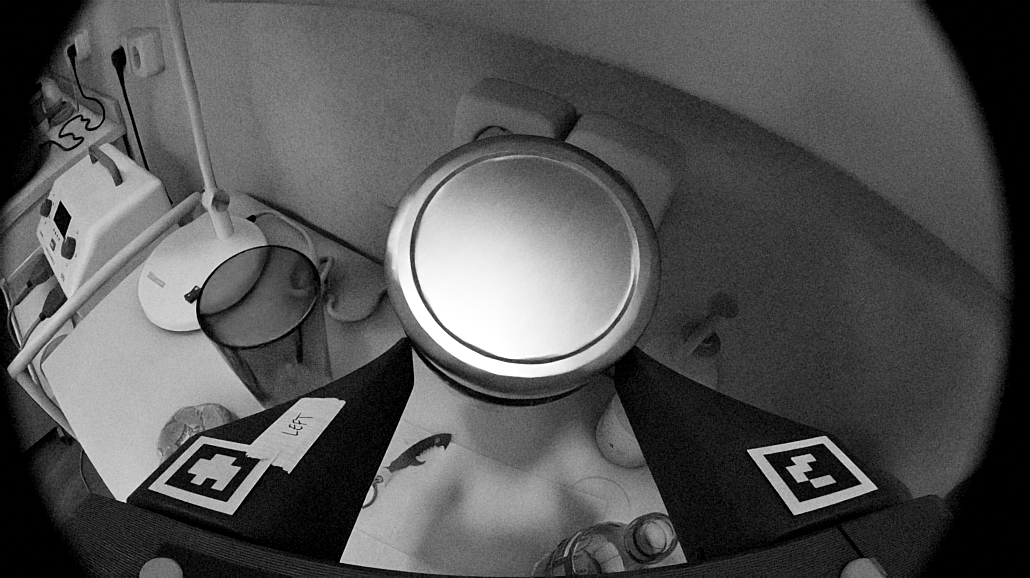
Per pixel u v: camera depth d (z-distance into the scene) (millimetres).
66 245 429
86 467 898
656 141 272
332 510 69
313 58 372
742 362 362
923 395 270
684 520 71
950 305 219
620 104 281
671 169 259
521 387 108
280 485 59
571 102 297
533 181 125
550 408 405
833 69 90
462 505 333
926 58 69
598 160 128
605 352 111
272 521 52
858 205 231
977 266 89
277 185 531
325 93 394
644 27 112
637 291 116
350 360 412
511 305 114
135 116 655
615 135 270
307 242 510
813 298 290
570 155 127
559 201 123
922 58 70
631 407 117
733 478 61
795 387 347
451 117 350
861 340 284
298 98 415
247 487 55
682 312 363
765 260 295
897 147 91
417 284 114
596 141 269
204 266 428
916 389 272
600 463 372
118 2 458
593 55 125
